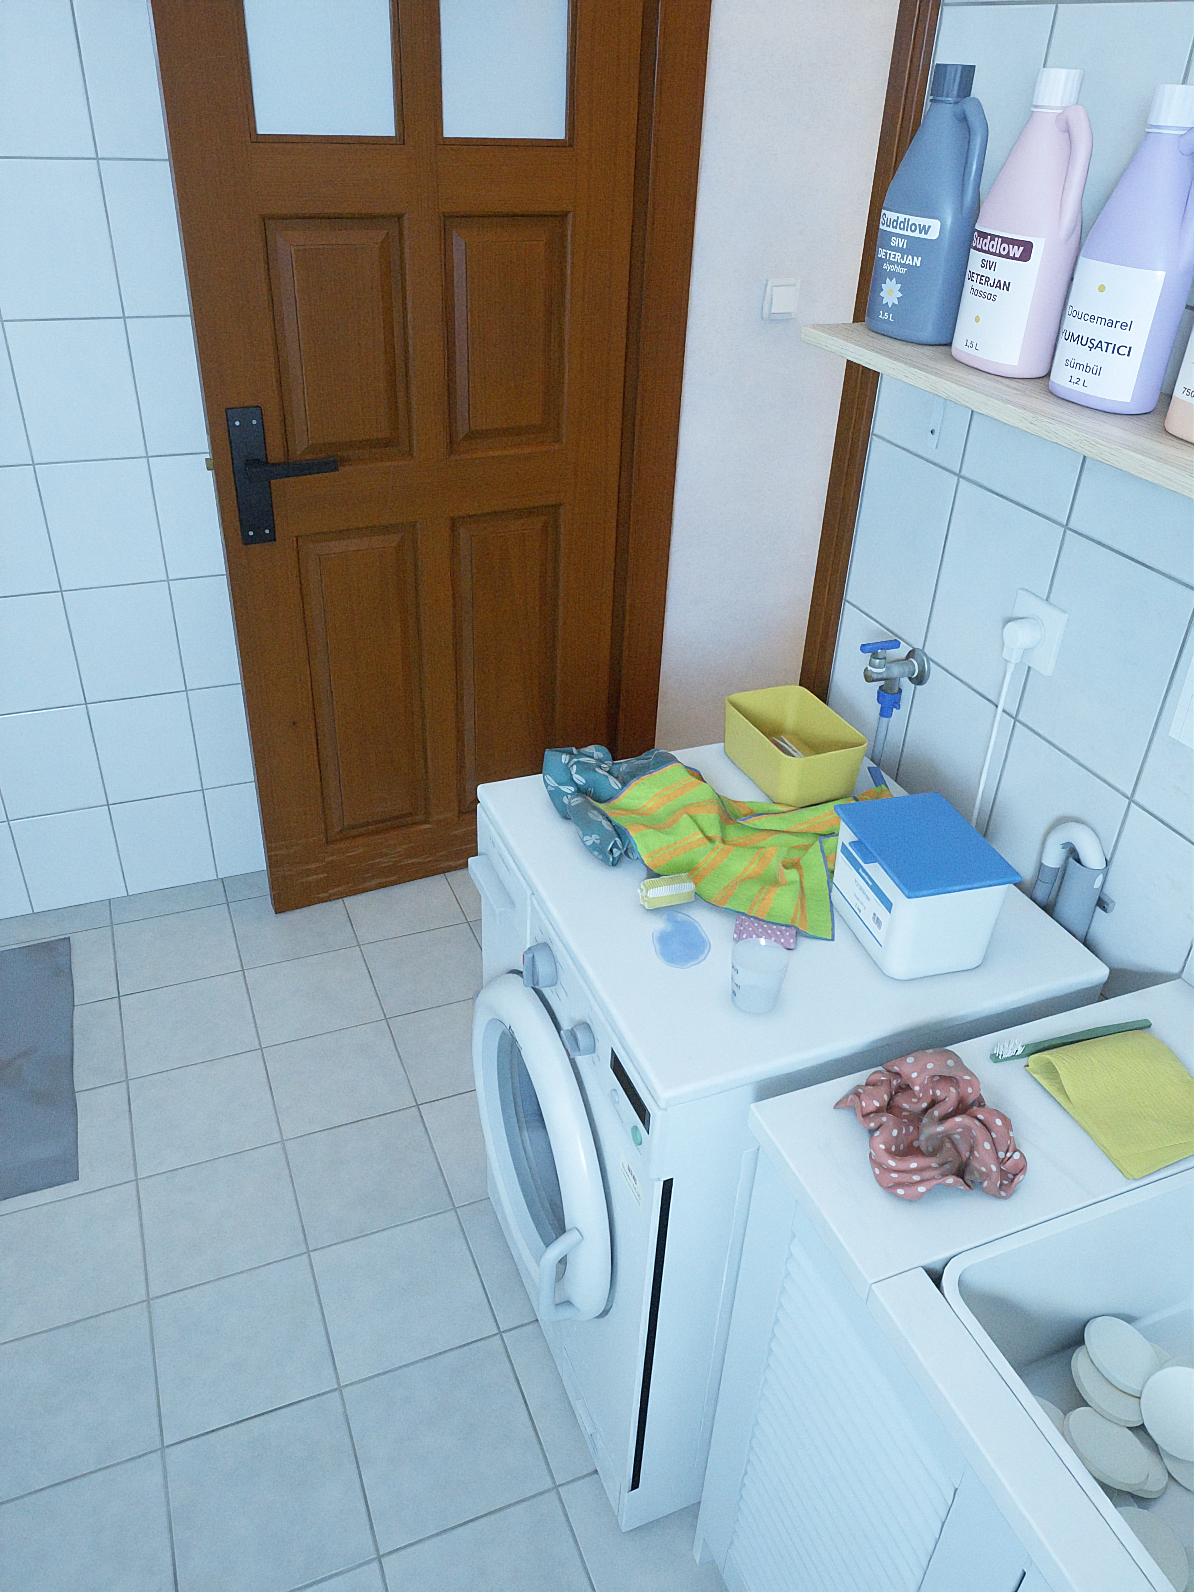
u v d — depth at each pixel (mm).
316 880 2676
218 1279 1892
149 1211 1996
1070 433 1058
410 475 2295
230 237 1951
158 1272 1899
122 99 1952
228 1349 1793
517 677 2647
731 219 2442
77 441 2190
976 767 1572
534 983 1389
